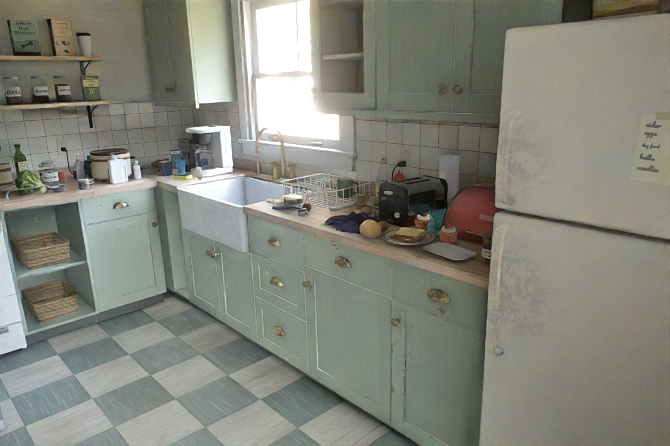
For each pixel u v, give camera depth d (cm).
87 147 366.4
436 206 225.9
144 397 259.4
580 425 138.4
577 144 123.8
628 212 118.5
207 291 324.7
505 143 131.7
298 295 248.5
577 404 137.8
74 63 351.1
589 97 119.6
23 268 310.7
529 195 135.7
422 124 248.2
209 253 304.5
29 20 316.3
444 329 184.1
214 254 299.2
